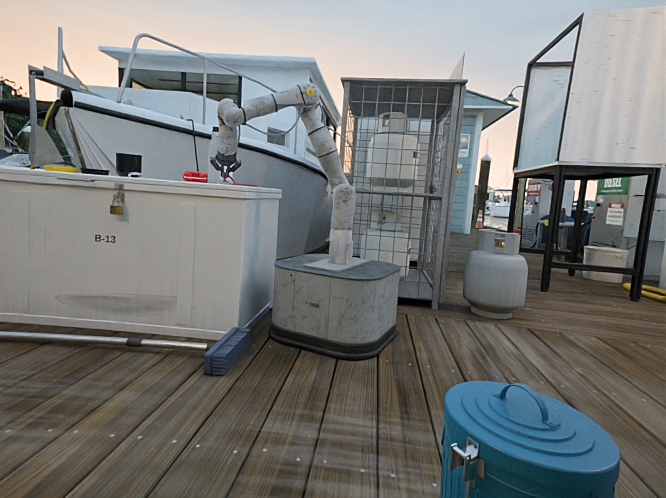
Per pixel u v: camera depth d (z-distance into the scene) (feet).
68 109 8.378
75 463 2.825
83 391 3.716
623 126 8.856
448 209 6.954
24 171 5.099
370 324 4.718
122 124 8.963
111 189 5.023
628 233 12.393
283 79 14.543
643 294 9.832
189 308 5.019
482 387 2.204
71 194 5.092
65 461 2.844
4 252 5.267
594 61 8.834
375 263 5.733
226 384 3.930
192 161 10.246
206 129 10.153
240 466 2.854
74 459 2.862
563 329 6.617
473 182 25.514
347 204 5.224
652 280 12.408
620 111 8.829
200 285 4.989
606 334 6.570
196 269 4.977
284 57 13.856
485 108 24.298
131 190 4.992
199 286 4.991
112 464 2.814
